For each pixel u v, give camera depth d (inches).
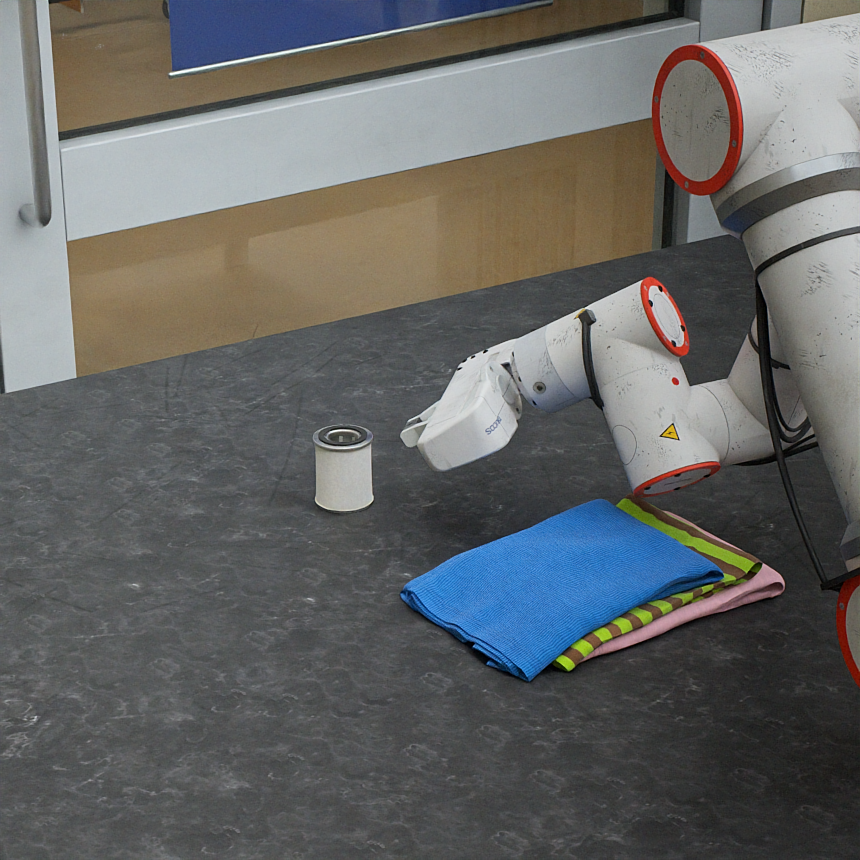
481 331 107.73
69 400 103.76
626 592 79.68
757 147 69.13
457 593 82.68
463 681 78.40
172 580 86.78
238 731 76.43
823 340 68.30
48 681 80.42
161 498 93.51
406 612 83.15
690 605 80.76
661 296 84.02
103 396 103.90
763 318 71.34
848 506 68.35
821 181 68.59
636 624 79.26
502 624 80.23
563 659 78.28
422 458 95.23
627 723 75.26
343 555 87.65
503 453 95.10
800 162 68.61
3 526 92.19
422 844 69.74
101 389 104.68
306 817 71.49
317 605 84.12
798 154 68.66
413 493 92.22
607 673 78.25
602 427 96.75
